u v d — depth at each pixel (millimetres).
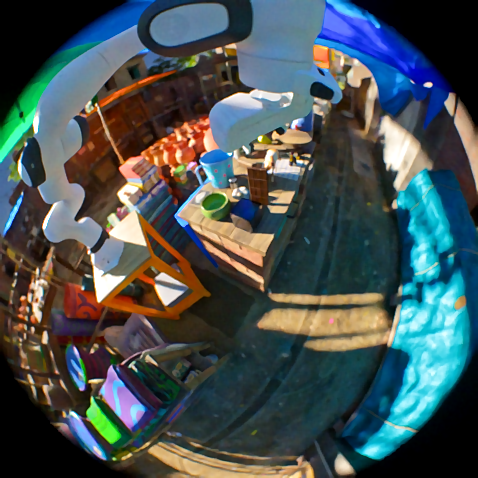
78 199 348
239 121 148
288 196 595
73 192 305
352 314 922
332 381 670
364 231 1266
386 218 1280
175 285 1052
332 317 957
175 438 444
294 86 101
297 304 1075
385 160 1492
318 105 1397
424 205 640
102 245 481
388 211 1319
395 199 1198
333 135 2496
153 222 1066
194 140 1242
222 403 718
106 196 2732
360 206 1432
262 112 147
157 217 1086
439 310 249
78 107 76
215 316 1127
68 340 510
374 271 1042
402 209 1062
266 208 578
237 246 609
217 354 885
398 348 476
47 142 78
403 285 747
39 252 2068
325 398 596
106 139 3303
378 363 607
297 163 710
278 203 583
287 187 623
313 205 1541
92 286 779
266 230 527
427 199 578
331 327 918
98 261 497
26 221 1359
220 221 582
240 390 776
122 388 187
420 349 256
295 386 726
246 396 740
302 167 688
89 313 702
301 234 1386
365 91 2061
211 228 571
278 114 178
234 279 1273
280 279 1207
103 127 2932
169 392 277
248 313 1107
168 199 1105
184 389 312
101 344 1023
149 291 1299
